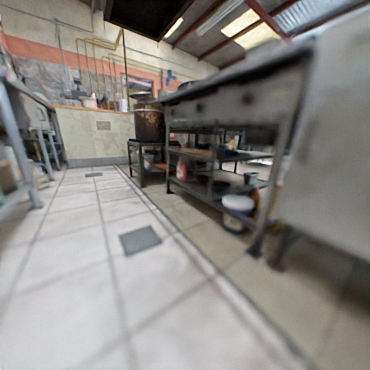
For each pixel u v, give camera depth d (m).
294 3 2.587
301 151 0.437
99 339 0.407
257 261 0.689
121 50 3.612
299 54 0.420
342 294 0.552
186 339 0.415
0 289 0.522
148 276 0.596
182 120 1.019
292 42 0.408
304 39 0.389
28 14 2.687
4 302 0.483
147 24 2.033
